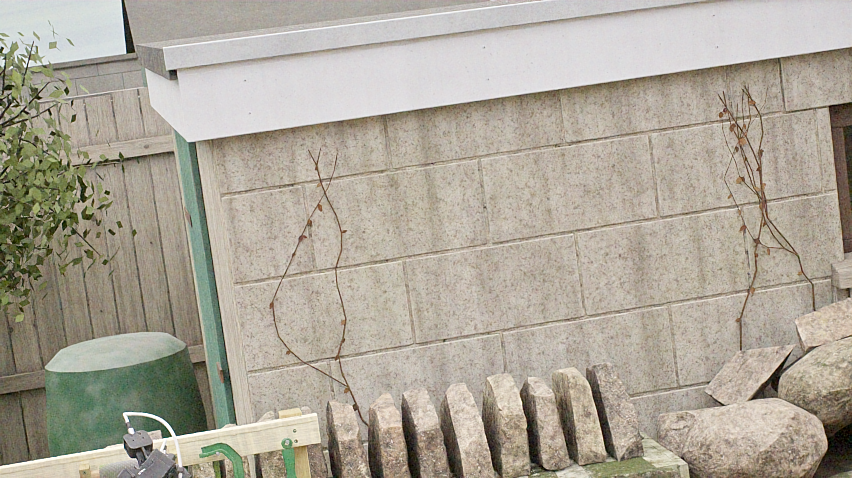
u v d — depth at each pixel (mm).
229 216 4680
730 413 4528
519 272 4827
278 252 4711
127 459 4026
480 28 4675
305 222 4715
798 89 4903
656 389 4927
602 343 4887
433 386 4818
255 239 4697
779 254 4948
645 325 4903
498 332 4838
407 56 4669
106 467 3974
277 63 4614
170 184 8822
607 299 4877
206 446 4028
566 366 4877
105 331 8841
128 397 6428
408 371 4802
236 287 4702
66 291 8789
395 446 4450
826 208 4957
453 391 4592
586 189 4835
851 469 4650
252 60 4603
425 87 4686
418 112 4736
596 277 4865
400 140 4736
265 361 4735
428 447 4460
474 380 4836
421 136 4744
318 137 4697
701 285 4919
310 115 4642
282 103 4627
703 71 4856
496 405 4541
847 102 4932
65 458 4001
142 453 3539
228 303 4992
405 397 4572
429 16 4649
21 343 8777
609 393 4612
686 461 4546
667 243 4890
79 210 8760
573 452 4578
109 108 8735
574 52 4744
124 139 8762
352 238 4741
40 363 8803
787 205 4937
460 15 4663
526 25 4716
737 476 4471
